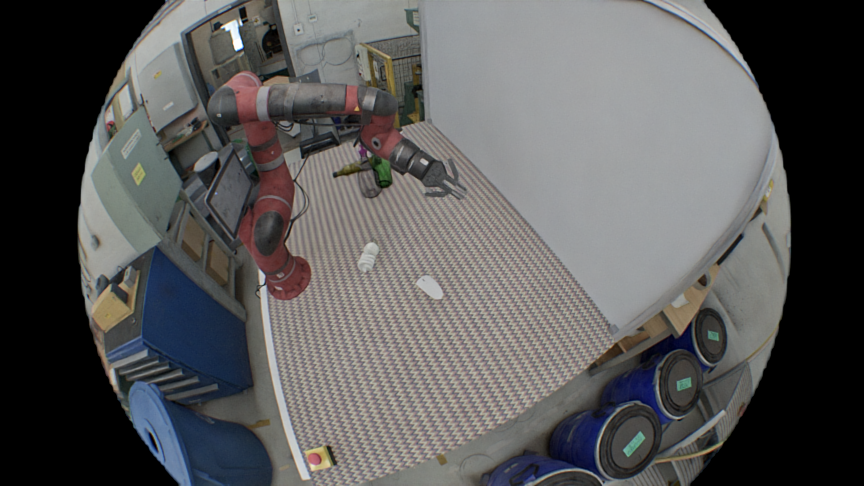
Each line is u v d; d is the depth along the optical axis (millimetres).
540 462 778
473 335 861
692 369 808
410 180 1364
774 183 431
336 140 1706
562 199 902
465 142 1429
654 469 735
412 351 834
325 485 540
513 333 857
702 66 273
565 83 673
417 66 2456
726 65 202
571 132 741
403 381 771
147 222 716
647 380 914
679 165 446
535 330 857
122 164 525
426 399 734
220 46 2785
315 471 568
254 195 2113
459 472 1124
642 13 335
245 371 1399
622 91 513
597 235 795
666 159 475
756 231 646
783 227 387
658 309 587
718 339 854
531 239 1103
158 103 1627
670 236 529
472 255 1064
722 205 358
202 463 532
